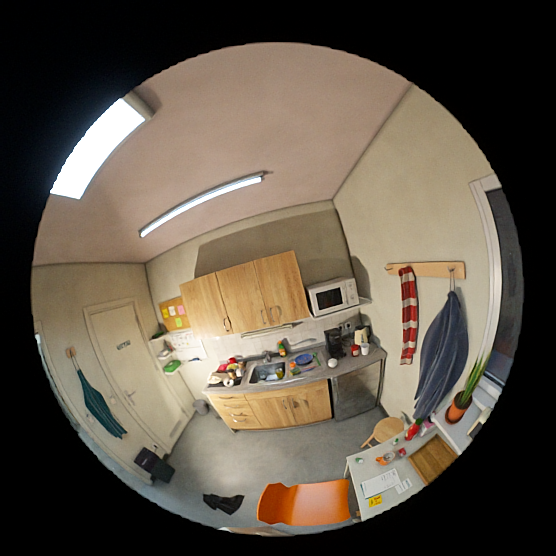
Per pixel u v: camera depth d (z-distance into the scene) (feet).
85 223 1.208
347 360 4.405
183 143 1.349
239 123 1.357
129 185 1.483
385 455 1.099
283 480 2.137
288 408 4.346
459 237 1.005
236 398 4.379
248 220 5.619
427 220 1.608
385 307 3.840
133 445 1.446
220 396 4.406
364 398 4.158
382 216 2.914
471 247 0.801
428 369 1.696
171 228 4.143
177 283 6.000
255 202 4.510
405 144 1.120
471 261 0.859
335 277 5.718
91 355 1.969
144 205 2.346
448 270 1.268
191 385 6.590
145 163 1.282
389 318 3.687
